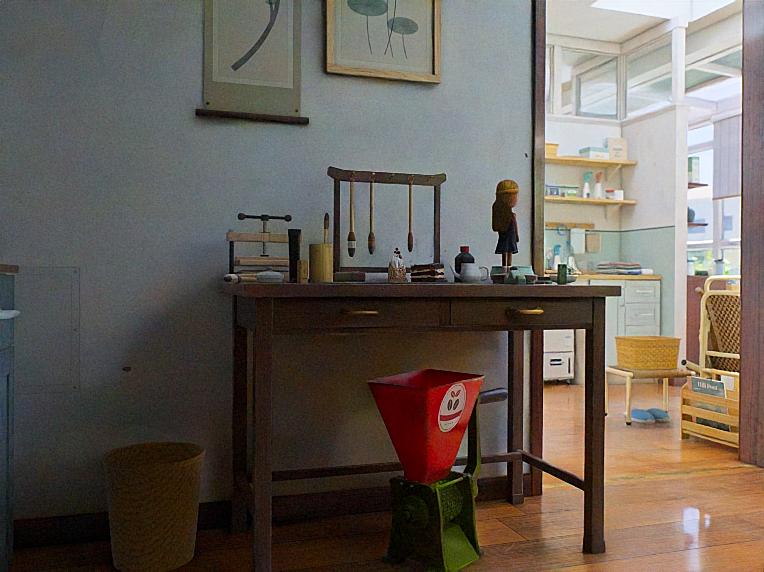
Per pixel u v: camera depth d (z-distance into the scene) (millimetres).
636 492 2564
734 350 3550
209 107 2157
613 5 5097
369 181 2221
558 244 5477
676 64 5207
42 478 2019
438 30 2375
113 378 2077
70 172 2037
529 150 2513
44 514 2021
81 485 2052
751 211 2978
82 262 2049
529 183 2513
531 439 2512
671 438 3457
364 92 2316
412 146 2371
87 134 2051
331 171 2181
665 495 2530
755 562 1928
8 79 1985
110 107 2070
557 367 5174
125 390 2088
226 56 2172
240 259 2065
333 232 2200
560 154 5609
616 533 2144
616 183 5778
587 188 5562
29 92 2002
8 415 1666
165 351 2123
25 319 1999
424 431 1832
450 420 1898
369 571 1852
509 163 2488
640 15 5202
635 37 5639
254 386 1684
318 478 2276
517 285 1866
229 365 2184
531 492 2512
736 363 3495
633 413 3890
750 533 2151
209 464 2167
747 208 2998
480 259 2454
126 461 1992
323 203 2275
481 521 2243
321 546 2024
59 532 2023
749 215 2987
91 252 2056
